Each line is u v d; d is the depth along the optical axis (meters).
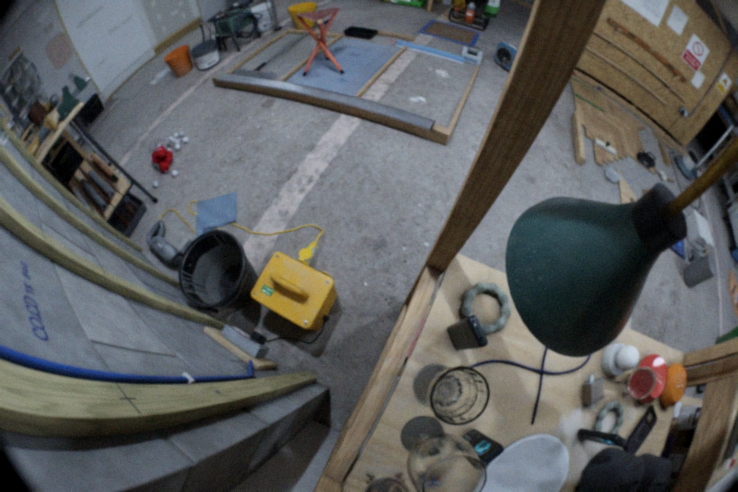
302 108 1.666
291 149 1.498
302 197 1.352
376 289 1.156
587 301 0.154
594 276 0.149
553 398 0.423
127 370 0.217
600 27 1.555
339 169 1.433
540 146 1.580
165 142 1.572
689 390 0.759
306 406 0.631
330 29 2.289
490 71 1.974
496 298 0.524
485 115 1.680
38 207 0.287
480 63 2.029
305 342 1.042
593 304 0.151
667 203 0.105
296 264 0.988
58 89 1.204
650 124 1.933
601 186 1.459
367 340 1.060
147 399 0.173
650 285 1.144
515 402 0.427
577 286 0.159
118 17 1.487
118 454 0.089
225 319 1.069
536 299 0.182
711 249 1.263
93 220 0.776
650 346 0.447
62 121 0.547
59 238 0.319
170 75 2.072
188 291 0.876
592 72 2.040
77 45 1.145
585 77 2.086
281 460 0.472
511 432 0.399
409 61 1.967
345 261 1.209
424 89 1.781
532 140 0.220
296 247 1.232
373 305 1.125
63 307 0.184
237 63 2.024
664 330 1.003
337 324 1.086
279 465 0.443
